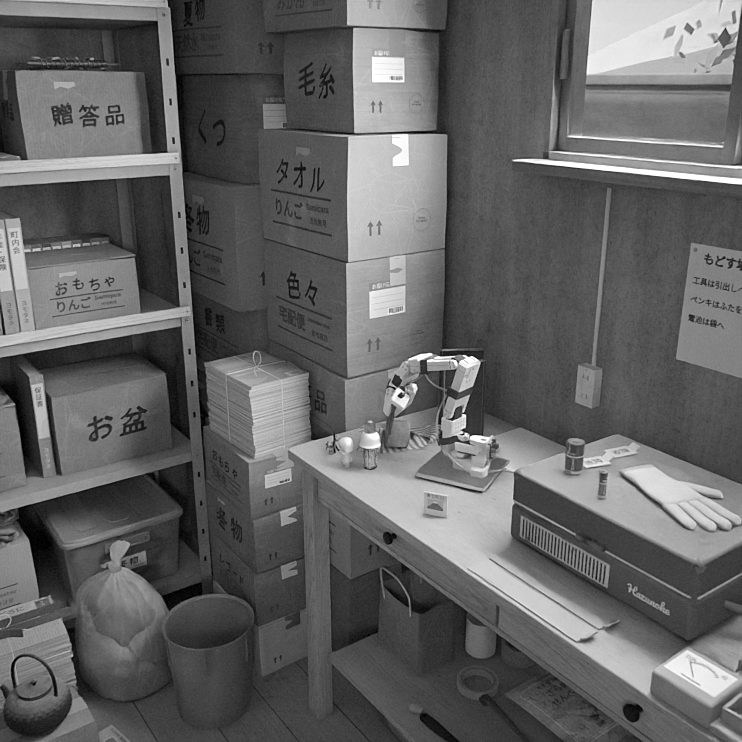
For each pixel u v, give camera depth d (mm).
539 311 2006
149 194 2721
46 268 2228
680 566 1281
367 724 2210
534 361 2052
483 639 2136
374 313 2117
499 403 2188
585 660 1291
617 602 1415
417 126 2098
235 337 2559
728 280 1580
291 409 2224
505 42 1933
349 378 2148
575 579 1480
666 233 1675
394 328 2168
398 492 1794
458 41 2059
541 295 1991
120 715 2242
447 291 2277
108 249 2433
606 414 1894
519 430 2101
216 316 2647
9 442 2262
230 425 2266
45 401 2311
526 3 1859
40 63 2156
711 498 1452
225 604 2312
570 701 1940
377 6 1911
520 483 1548
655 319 1736
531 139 1923
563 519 1473
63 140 2175
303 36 2107
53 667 2167
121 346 2803
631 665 1262
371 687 2056
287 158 2161
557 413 2021
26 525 2776
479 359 2096
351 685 2353
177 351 2928
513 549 1575
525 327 2055
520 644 1482
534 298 2011
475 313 2199
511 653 2117
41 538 2819
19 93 2088
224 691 2159
